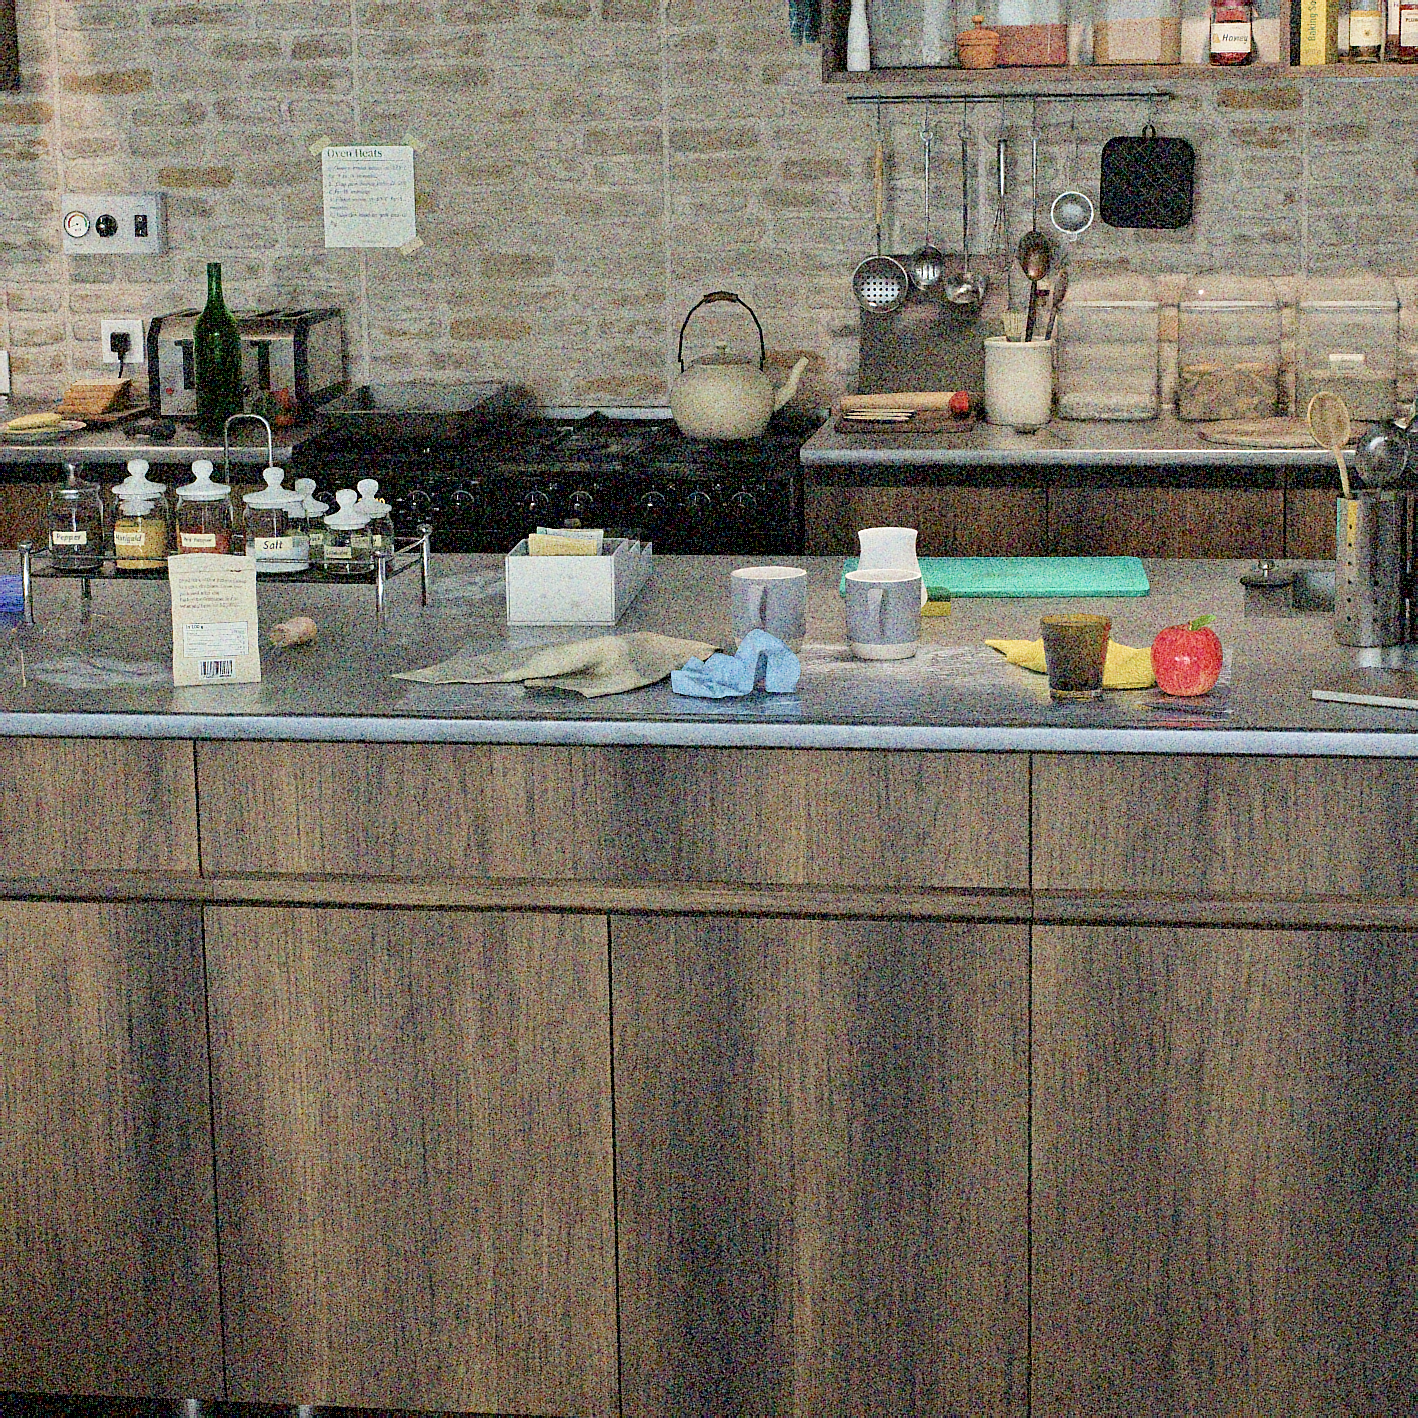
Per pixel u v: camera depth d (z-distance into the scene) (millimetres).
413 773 3961
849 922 3920
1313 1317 3930
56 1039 4090
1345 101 6598
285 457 6407
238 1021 4051
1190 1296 3947
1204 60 6612
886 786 3883
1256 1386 3956
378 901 4044
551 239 6876
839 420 6517
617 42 6779
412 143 6873
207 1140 4087
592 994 3981
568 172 6843
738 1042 3967
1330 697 3920
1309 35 6340
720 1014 3963
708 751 3905
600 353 6910
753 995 3953
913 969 3919
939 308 6738
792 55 6739
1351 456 6124
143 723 3976
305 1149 4070
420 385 6844
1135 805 3845
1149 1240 3941
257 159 6935
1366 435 4147
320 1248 4092
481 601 4649
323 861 3998
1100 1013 3897
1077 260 6731
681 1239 4024
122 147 6971
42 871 4056
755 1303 4026
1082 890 3875
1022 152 6712
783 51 6738
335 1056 4042
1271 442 6167
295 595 4720
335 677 4155
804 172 6778
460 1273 4072
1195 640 3930
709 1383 4054
